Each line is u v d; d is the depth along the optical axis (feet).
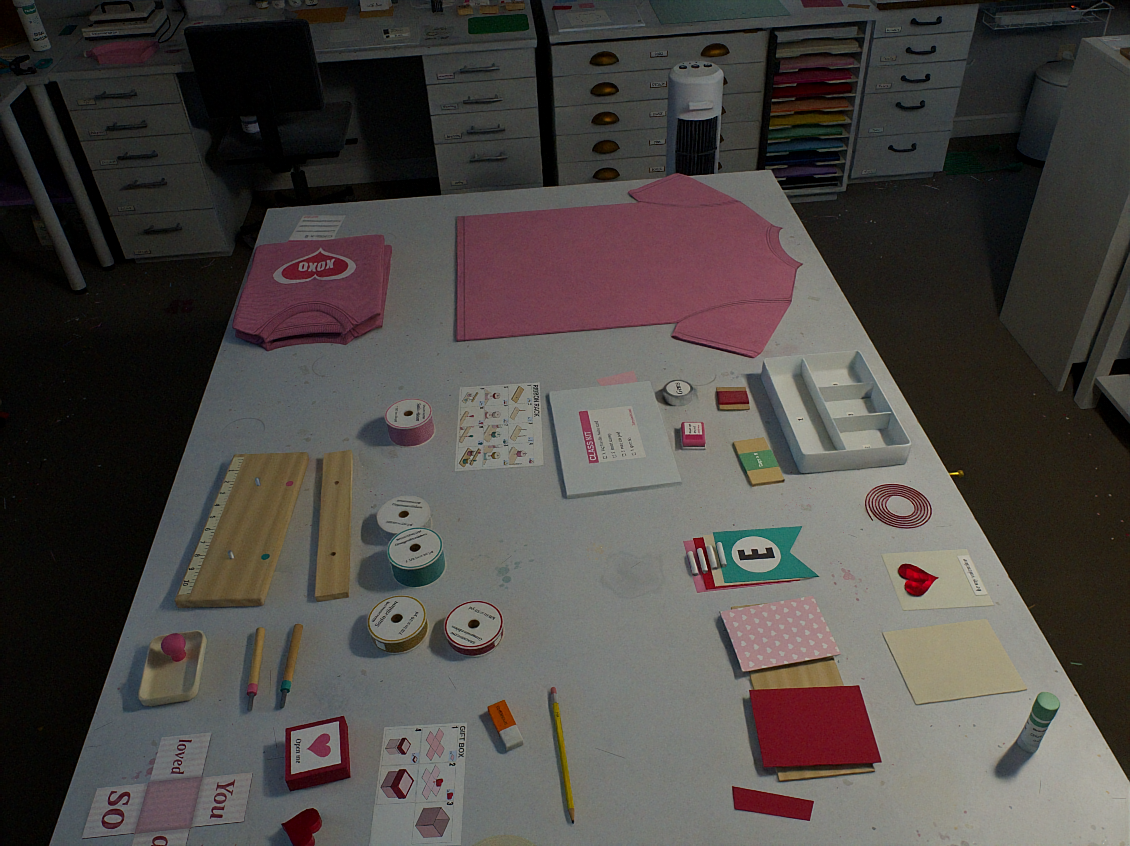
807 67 11.333
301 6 11.845
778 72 11.058
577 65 10.965
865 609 4.098
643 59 10.989
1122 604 7.299
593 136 11.525
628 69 11.047
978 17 12.923
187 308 11.166
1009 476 8.432
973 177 12.945
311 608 4.227
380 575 4.361
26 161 10.422
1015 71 13.456
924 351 9.921
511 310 6.012
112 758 3.690
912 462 4.800
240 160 11.106
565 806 3.463
